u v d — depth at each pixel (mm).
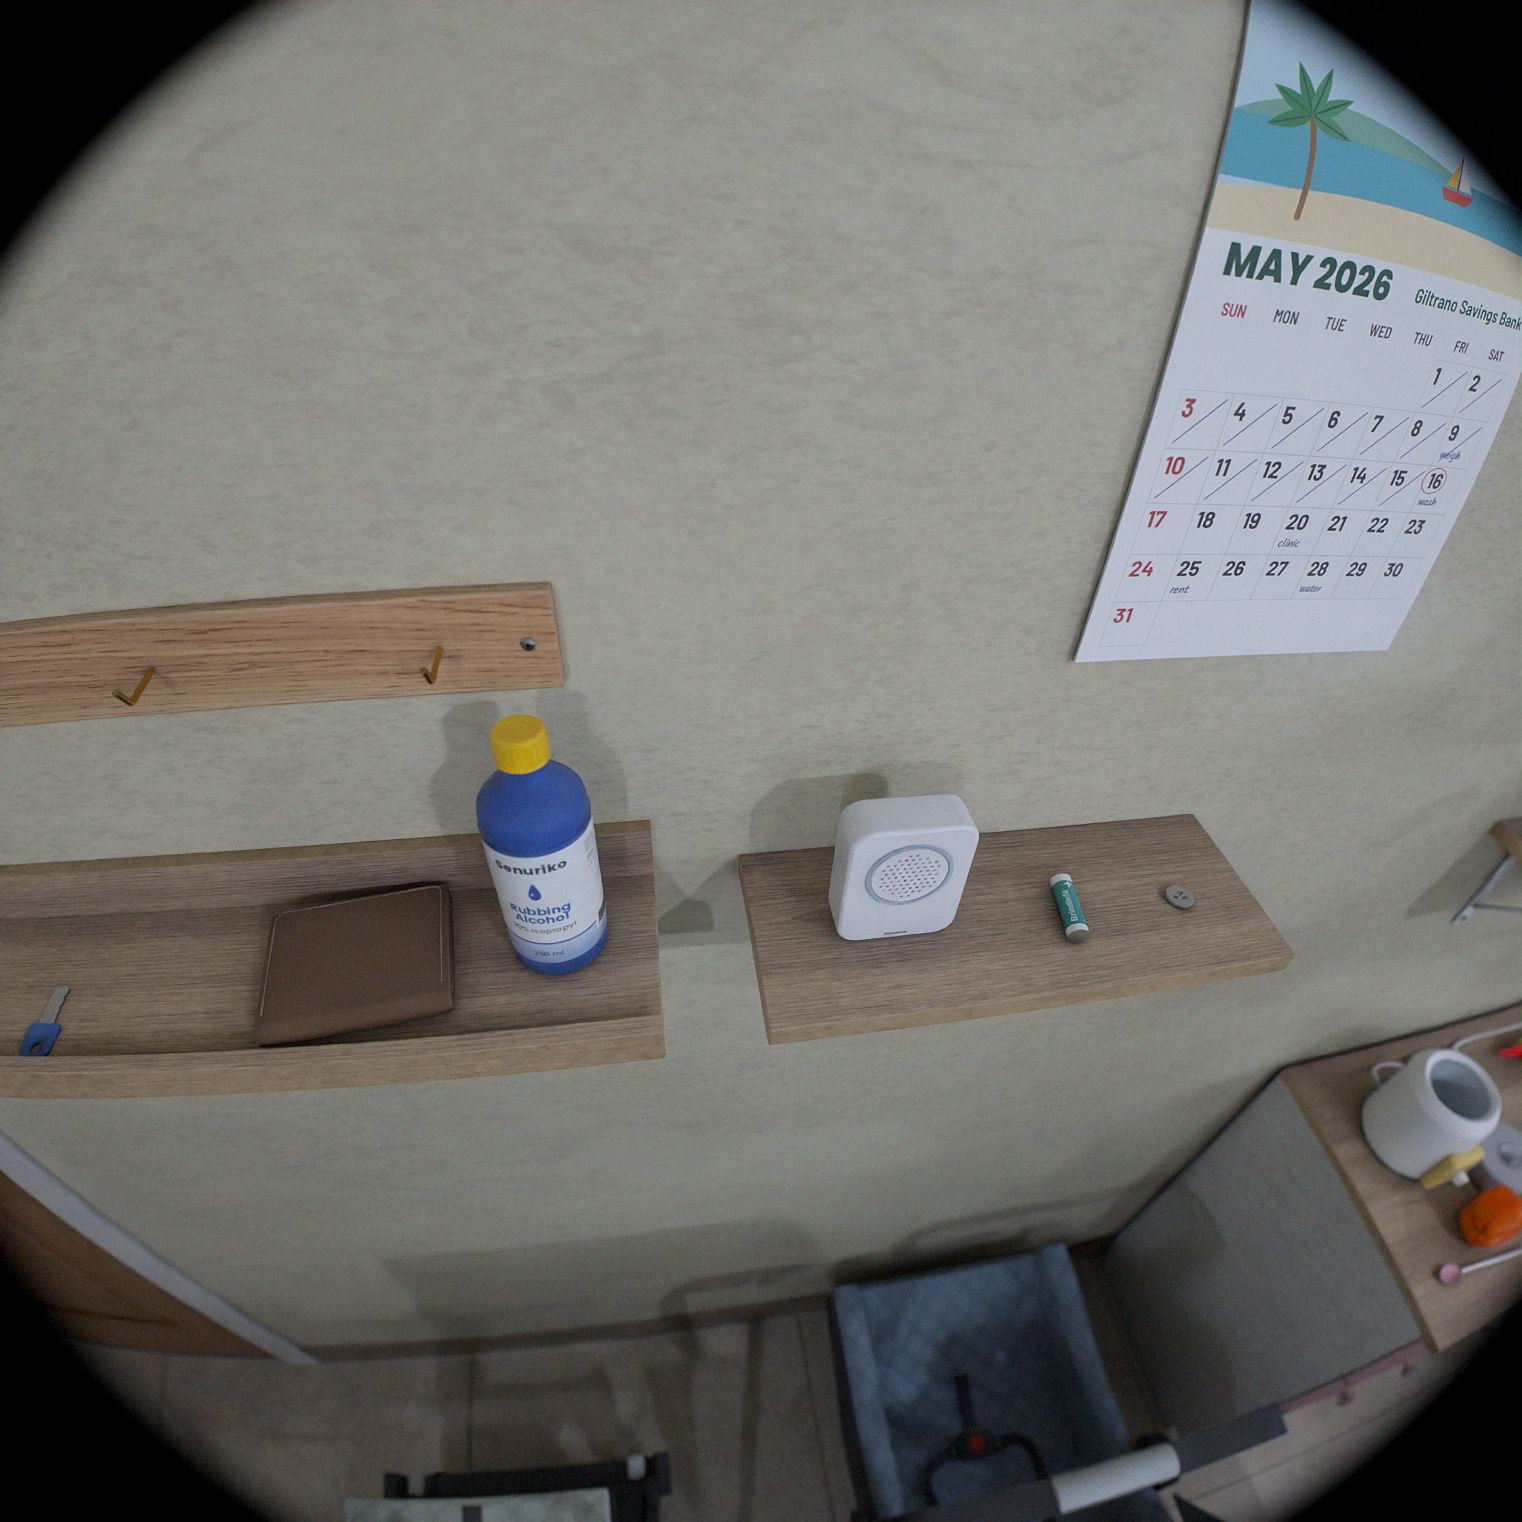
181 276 285
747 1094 802
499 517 378
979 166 310
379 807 483
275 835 483
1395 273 354
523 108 273
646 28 262
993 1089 892
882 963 497
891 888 477
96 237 266
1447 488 444
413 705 439
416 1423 1232
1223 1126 1145
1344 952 834
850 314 343
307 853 487
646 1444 1242
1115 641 482
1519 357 390
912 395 372
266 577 376
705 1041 721
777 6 263
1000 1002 480
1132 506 423
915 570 435
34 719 387
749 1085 790
